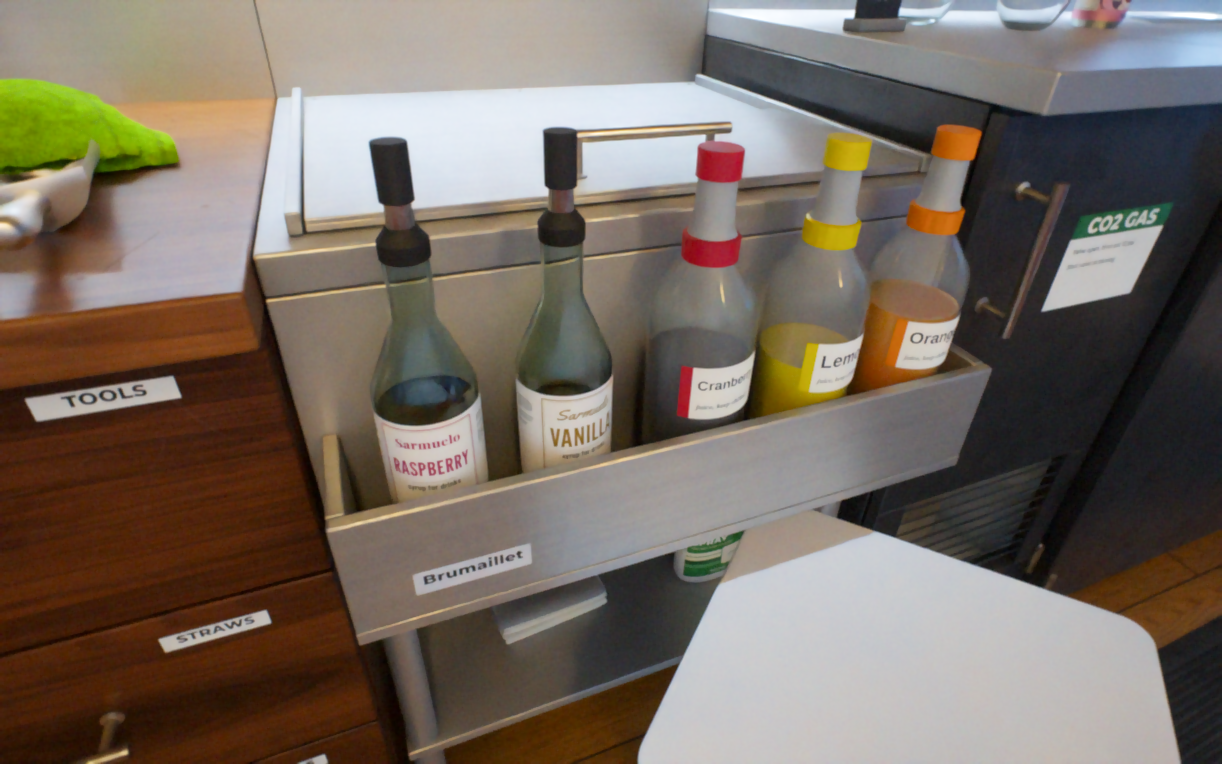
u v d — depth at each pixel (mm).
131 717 530
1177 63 592
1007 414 819
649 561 1016
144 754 556
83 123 533
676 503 530
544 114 764
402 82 863
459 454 451
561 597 900
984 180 602
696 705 486
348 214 448
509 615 871
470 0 846
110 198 489
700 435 509
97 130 535
